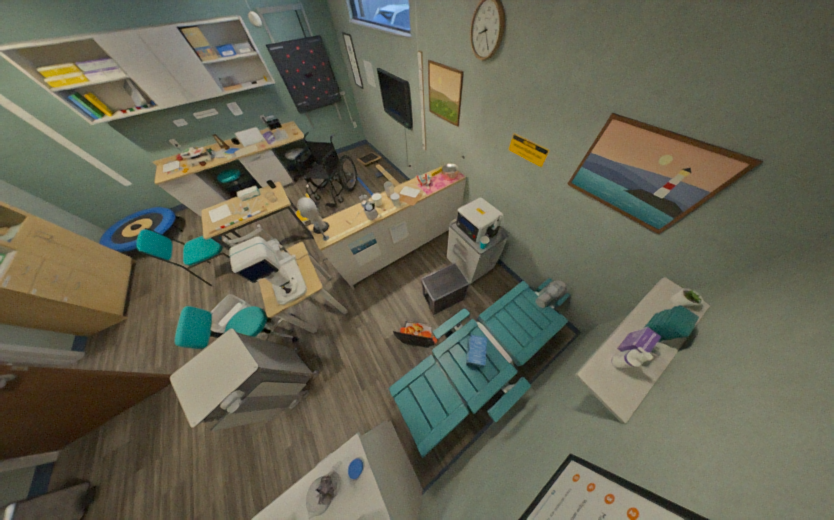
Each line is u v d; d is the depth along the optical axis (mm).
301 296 1828
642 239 1316
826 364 476
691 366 751
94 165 2846
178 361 2255
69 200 2927
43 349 2095
